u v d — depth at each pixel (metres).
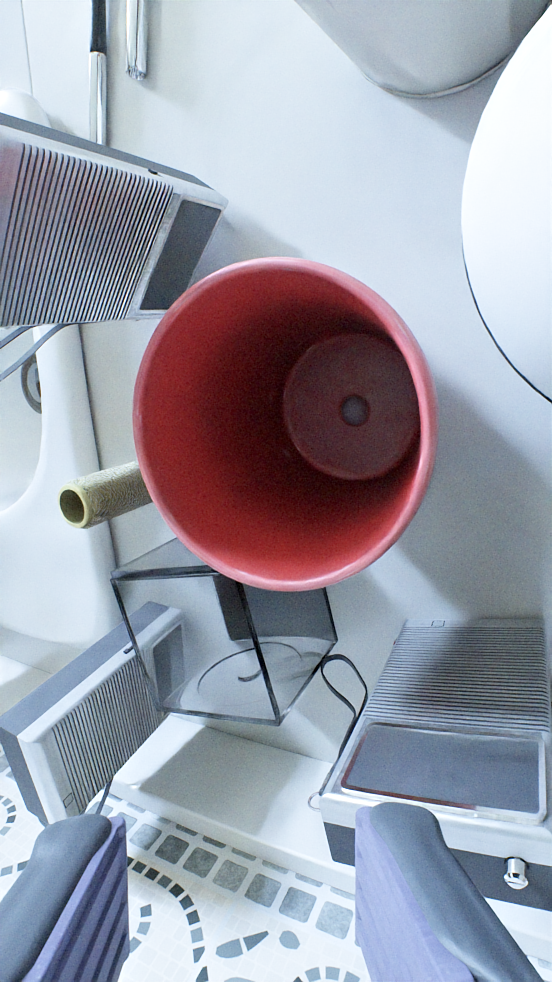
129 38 0.215
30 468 0.468
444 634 0.223
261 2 0.196
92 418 0.309
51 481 0.317
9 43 0.259
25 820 0.283
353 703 0.281
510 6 0.132
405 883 0.057
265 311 0.172
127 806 0.293
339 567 0.152
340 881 0.229
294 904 0.227
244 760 0.307
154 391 0.168
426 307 0.206
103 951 0.059
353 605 0.262
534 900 0.119
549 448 0.199
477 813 0.124
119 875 0.068
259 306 0.166
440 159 0.186
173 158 0.236
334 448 0.234
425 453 0.129
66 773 0.229
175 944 0.210
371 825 0.071
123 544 0.328
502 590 0.225
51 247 0.166
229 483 0.201
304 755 0.309
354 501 0.212
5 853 0.259
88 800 0.247
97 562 0.319
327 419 0.231
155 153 0.239
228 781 0.290
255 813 0.265
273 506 0.206
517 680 0.177
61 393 0.291
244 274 0.138
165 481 0.178
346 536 0.175
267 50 0.201
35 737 0.209
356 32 0.138
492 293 0.064
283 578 0.163
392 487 0.194
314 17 0.145
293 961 0.200
